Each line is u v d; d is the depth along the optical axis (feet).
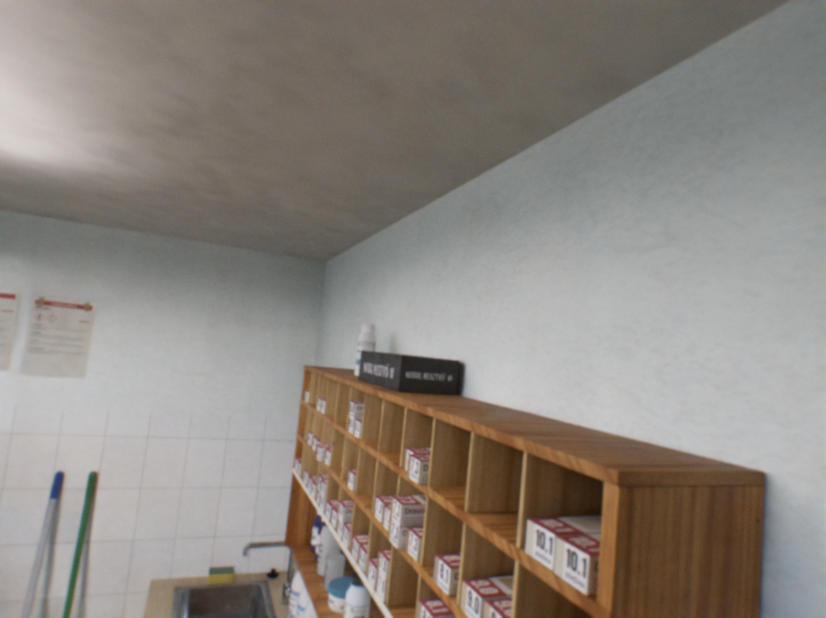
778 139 1.598
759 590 1.476
